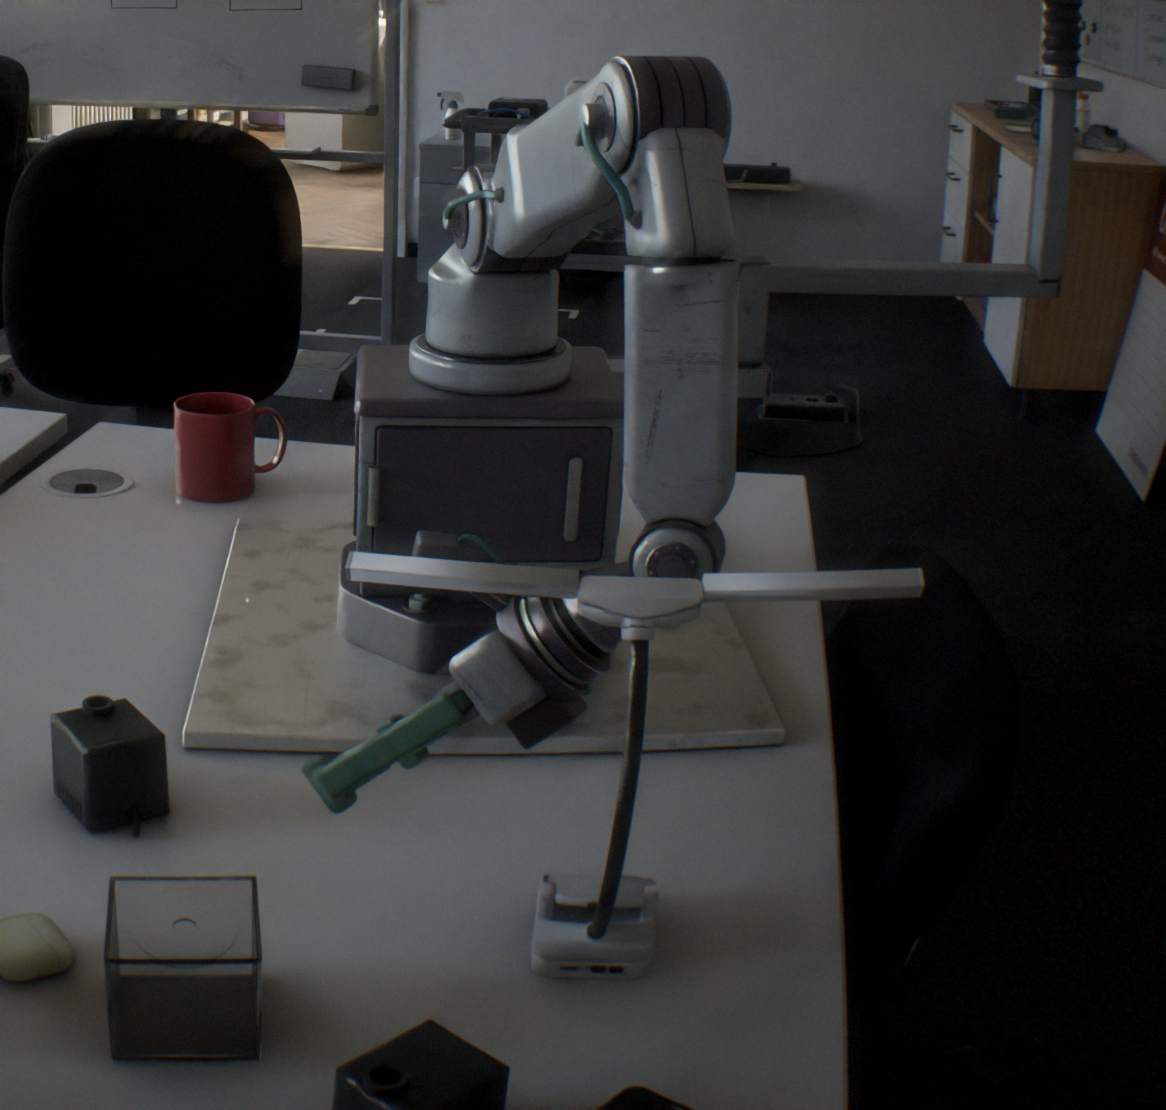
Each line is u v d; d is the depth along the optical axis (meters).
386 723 0.877
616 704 1.024
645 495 0.756
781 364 4.483
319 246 6.397
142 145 2.314
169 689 1.099
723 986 0.703
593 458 1.086
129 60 3.685
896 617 1.077
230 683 1.077
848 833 0.968
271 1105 0.629
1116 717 2.138
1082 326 3.644
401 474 1.100
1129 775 1.946
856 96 5.538
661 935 0.759
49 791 0.944
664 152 0.754
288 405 4.173
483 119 3.591
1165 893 1.613
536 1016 0.693
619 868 0.662
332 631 1.167
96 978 0.737
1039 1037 1.378
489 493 1.097
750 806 0.893
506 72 5.957
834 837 0.843
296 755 0.997
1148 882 1.649
